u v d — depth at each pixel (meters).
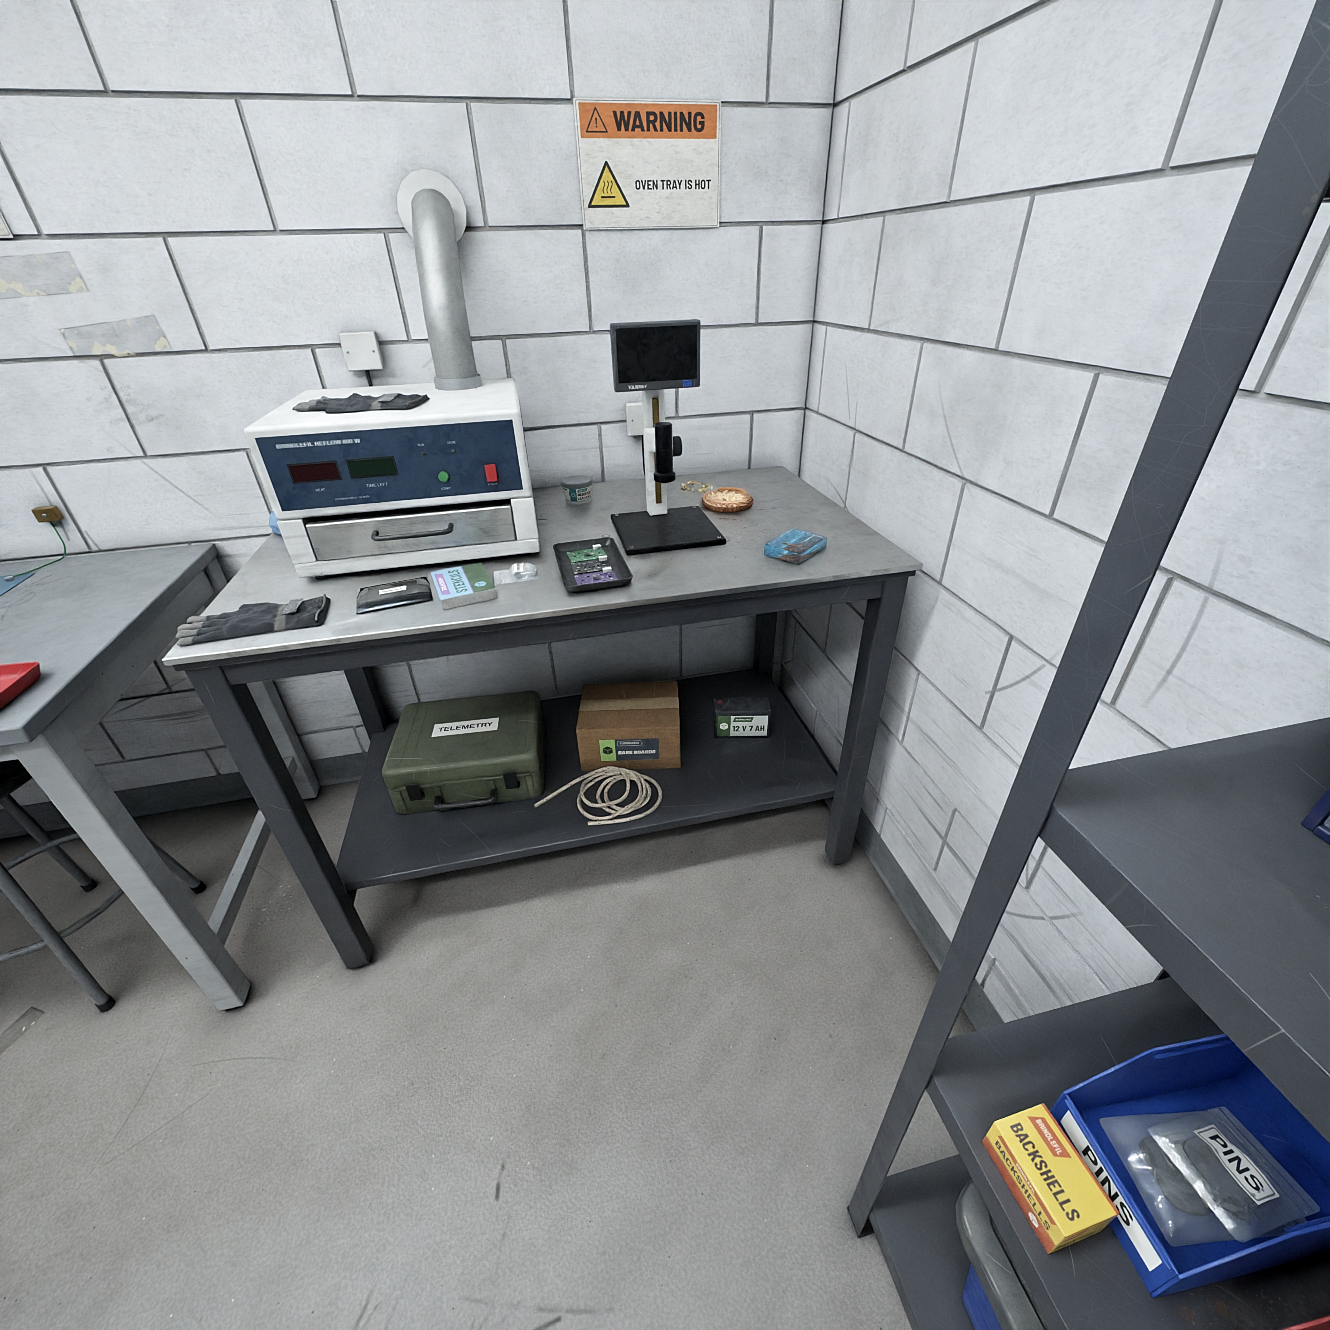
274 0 1.041
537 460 1.531
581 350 1.423
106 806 1.012
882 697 1.301
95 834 1.014
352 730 1.819
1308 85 0.258
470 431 1.029
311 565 1.087
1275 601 0.632
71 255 1.150
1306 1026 0.324
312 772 1.828
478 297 1.325
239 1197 1.050
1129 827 0.439
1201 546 0.696
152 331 1.234
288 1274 0.968
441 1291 0.947
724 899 1.518
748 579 1.073
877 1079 1.177
